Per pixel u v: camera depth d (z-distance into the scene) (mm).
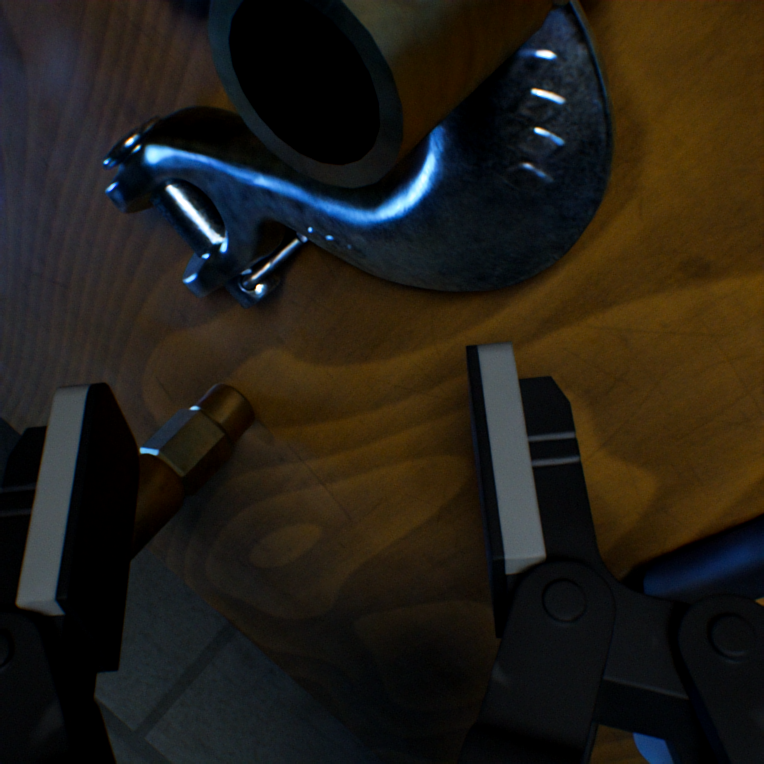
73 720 142
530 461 143
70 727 128
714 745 120
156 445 290
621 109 163
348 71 120
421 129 105
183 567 441
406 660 364
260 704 1097
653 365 196
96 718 147
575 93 152
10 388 420
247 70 112
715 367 187
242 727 1082
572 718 121
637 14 151
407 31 98
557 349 209
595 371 207
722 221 166
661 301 184
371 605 350
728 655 122
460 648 331
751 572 198
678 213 170
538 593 130
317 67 118
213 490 365
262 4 110
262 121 112
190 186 227
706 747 135
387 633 358
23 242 323
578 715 121
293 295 253
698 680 122
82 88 247
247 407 302
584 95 152
